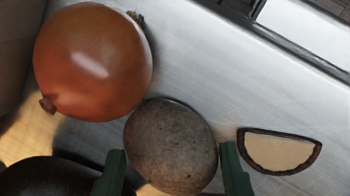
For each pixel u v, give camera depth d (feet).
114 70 0.648
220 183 0.936
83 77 0.641
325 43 0.956
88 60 0.633
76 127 0.987
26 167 0.878
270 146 0.816
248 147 0.831
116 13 0.685
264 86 0.812
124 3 0.823
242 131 0.829
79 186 0.883
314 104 0.799
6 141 1.071
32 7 0.819
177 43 0.826
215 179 0.935
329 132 0.813
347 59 0.957
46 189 0.848
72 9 0.673
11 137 1.060
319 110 0.801
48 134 1.021
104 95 0.665
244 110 0.845
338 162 0.833
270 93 0.814
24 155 1.073
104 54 0.637
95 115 0.706
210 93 0.850
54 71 0.653
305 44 0.970
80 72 0.638
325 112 0.799
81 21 0.647
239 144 0.834
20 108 1.013
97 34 0.639
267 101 0.822
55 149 1.035
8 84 0.899
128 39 0.664
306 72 0.779
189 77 0.849
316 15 0.937
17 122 1.034
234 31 0.786
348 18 3.296
